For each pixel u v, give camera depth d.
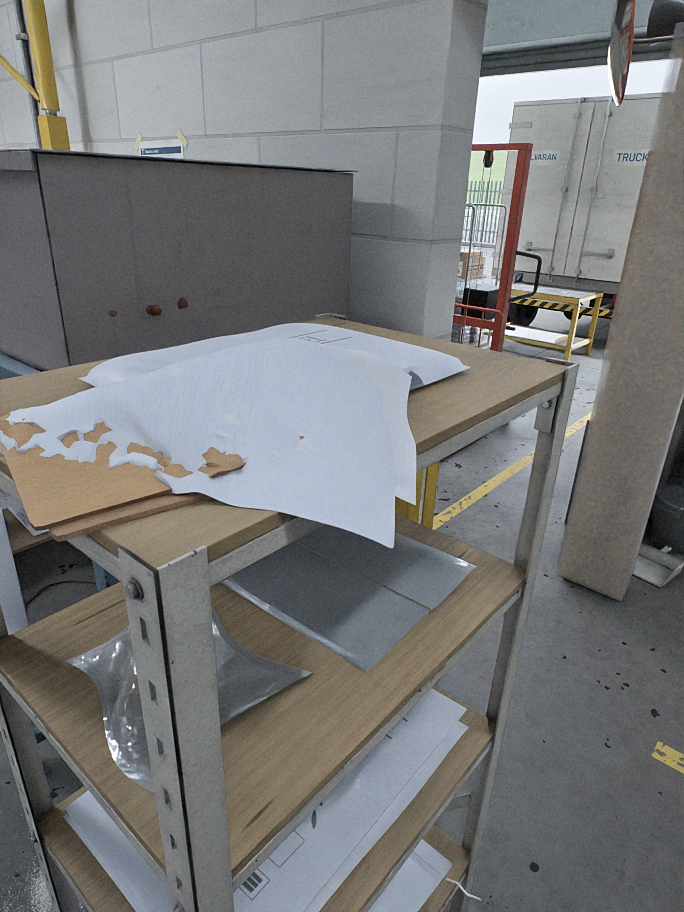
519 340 6.778
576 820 1.760
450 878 1.127
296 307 1.157
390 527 0.420
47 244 0.782
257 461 0.427
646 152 6.263
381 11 1.093
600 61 5.217
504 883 1.593
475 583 0.851
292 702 0.644
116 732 0.598
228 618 0.765
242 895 0.719
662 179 2.123
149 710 0.385
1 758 1.887
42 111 1.959
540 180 7.045
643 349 2.333
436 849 1.176
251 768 0.569
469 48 1.076
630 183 6.445
